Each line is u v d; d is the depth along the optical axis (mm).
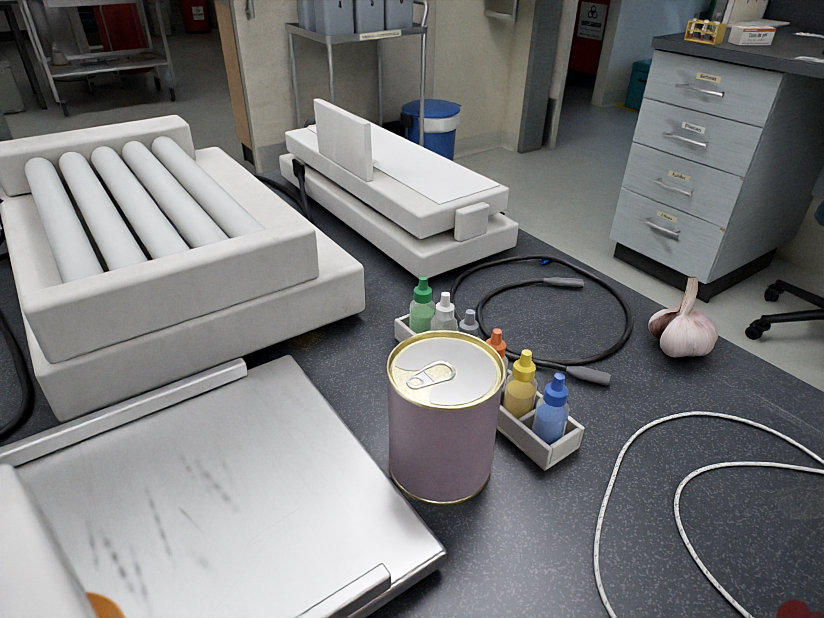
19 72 5328
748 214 2004
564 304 573
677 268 2164
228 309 455
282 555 321
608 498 380
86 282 392
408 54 2911
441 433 335
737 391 468
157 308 417
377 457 408
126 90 4805
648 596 325
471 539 354
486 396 335
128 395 438
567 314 558
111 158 621
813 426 436
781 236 2303
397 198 600
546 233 2663
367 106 2920
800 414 447
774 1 2179
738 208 1931
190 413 412
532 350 511
